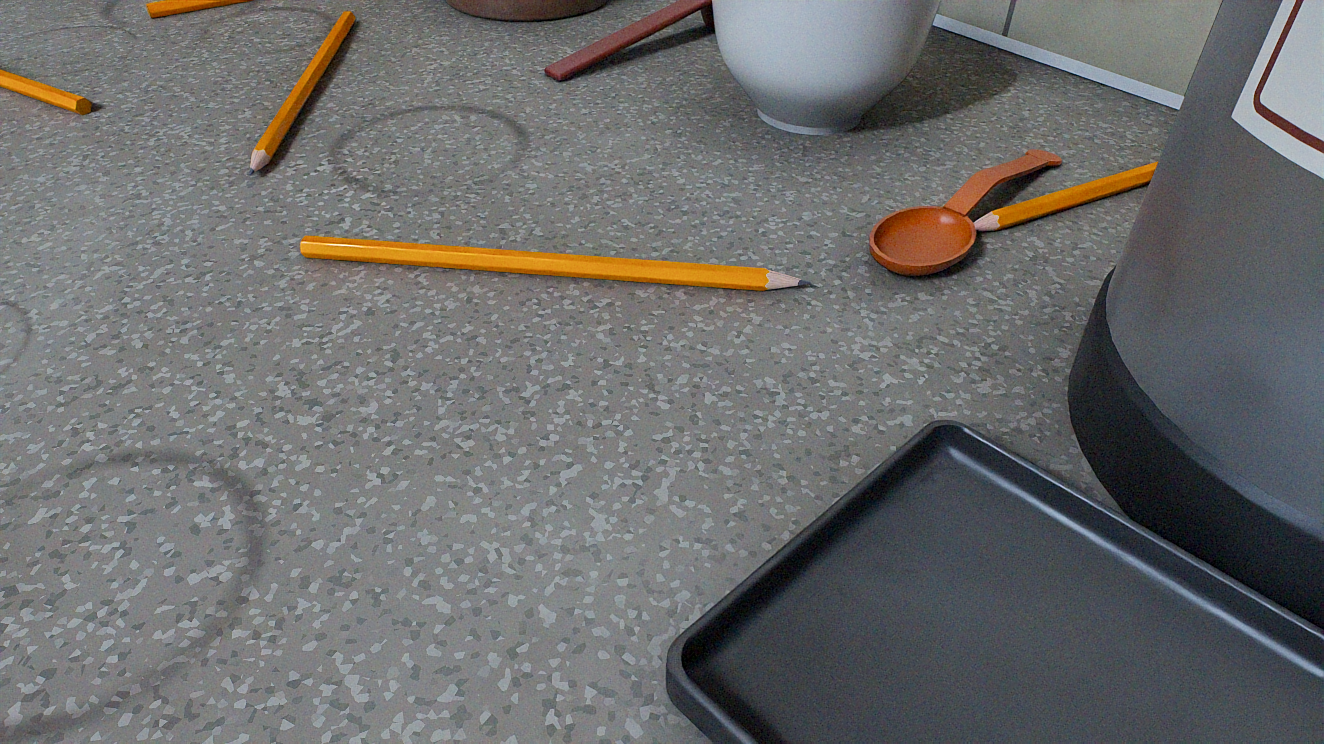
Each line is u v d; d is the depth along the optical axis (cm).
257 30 49.2
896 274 32.0
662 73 45.4
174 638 20.5
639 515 23.4
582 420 26.1
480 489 24.0
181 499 23.6
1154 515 22.6
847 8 34.3
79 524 22.9
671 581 21.8
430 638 20.5
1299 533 19.5
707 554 22.5
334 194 35.8
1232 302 19.3
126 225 33.8
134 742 18.6
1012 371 28.0
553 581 21.8
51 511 23.2
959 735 18.5
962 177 37.5
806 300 30.7
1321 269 17.4
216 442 25.2
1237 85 18.8
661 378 27.5
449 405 26.5
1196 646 20.2
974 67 46.6
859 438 25.7
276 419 25.9
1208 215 19.8
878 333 29.4
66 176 36.6
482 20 50.8
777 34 35.8
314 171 37.2
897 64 37.1
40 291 30.5
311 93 43.0
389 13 51.5
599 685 19.7
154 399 26.5
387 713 19.1
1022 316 30.2
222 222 34.1
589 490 24.0
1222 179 19.3
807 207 35.5
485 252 31.4
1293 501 19.5
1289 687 19.5
